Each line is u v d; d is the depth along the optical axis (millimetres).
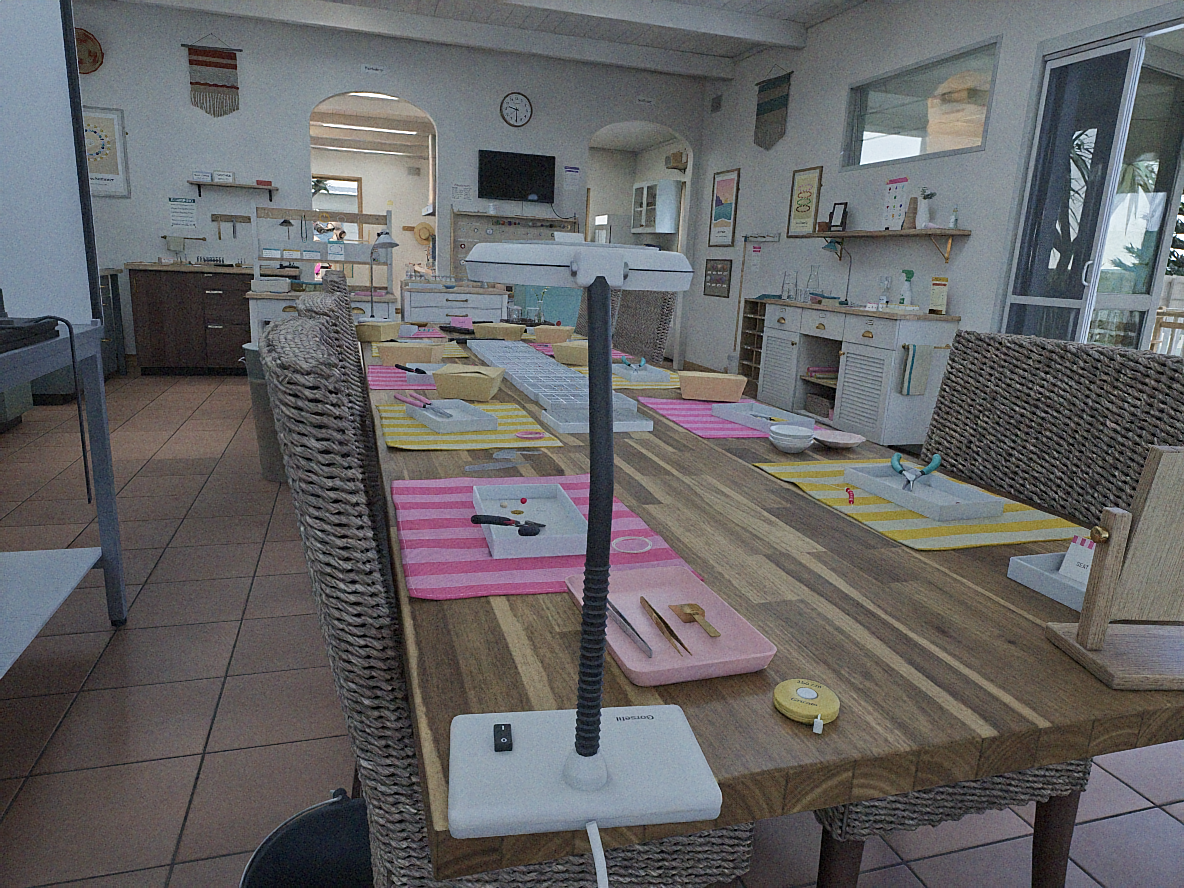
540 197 7374
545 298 5305
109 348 5873
